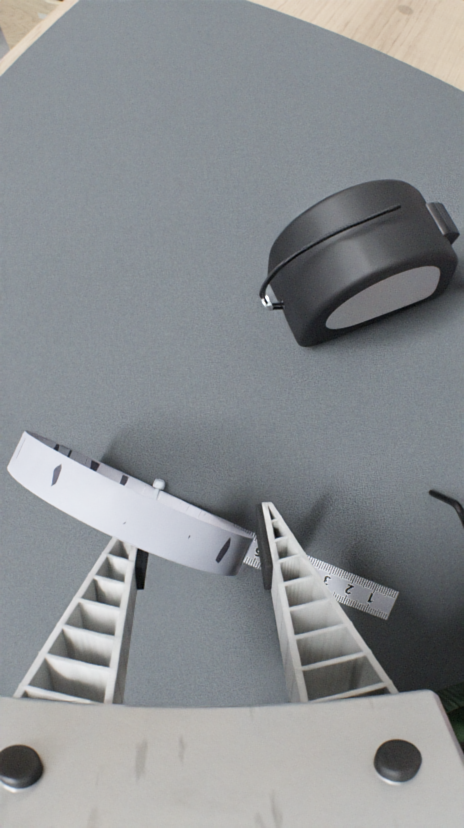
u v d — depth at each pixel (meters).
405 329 0.238
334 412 0.228
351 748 0.061
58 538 0.208
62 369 0.224
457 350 0.238
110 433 0.219
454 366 0.236
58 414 0.219
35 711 0.062
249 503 0.217
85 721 0.062
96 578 0.128
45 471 0.138
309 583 0.135
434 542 0.219
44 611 0.201
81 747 0.058
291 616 0.123
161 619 0.205
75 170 0.245
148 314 0.231
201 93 0.260
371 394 0.231
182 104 0.258
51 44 0.264
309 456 0.223
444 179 0.258
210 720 0.064
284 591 0.129
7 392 0.220
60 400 0.221
